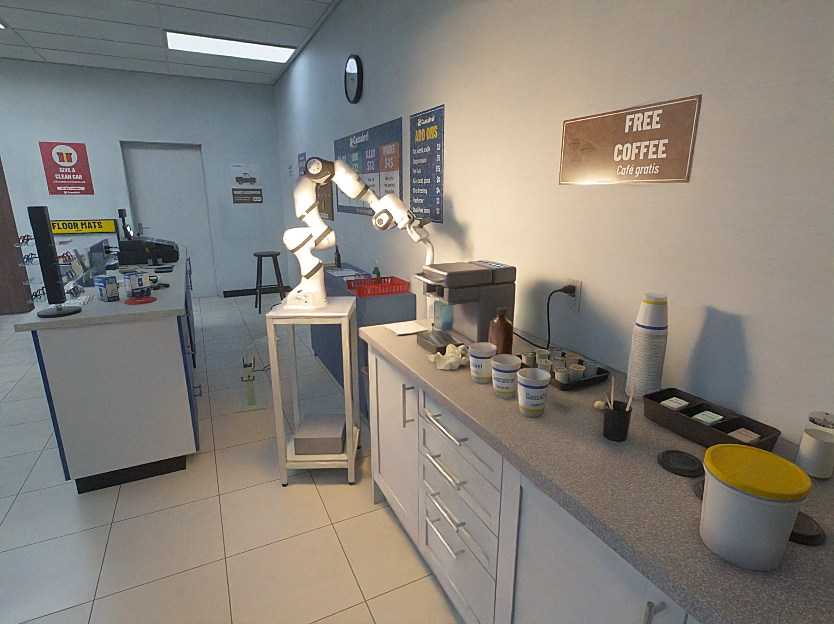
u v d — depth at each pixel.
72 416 2.186
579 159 1.560
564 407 1.249
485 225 2.109
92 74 5.351
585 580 0.943
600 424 1.157
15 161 5.229
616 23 1.373
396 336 1.862
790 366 1.065
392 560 1.887
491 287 1.637
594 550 0.909
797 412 1.063
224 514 2.154
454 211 2.343
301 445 2.361
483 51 1.973
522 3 1.724
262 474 2.460
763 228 1.082
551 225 1.721
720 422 1.055
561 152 1.630
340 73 3.695
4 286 5.570
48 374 2.103
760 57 1.048
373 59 3.058
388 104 2.924
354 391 2.606
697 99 1.182
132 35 4.252
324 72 4.083
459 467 1.389
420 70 2.495
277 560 1.886
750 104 1.077
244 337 4.782
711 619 0.647
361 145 3.446
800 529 0.783
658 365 1.259
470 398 1.302
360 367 2.906
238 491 2.320
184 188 6.175
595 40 1.448
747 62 1.073
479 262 1.761
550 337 1.798
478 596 1.374
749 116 1.082
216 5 3.566
